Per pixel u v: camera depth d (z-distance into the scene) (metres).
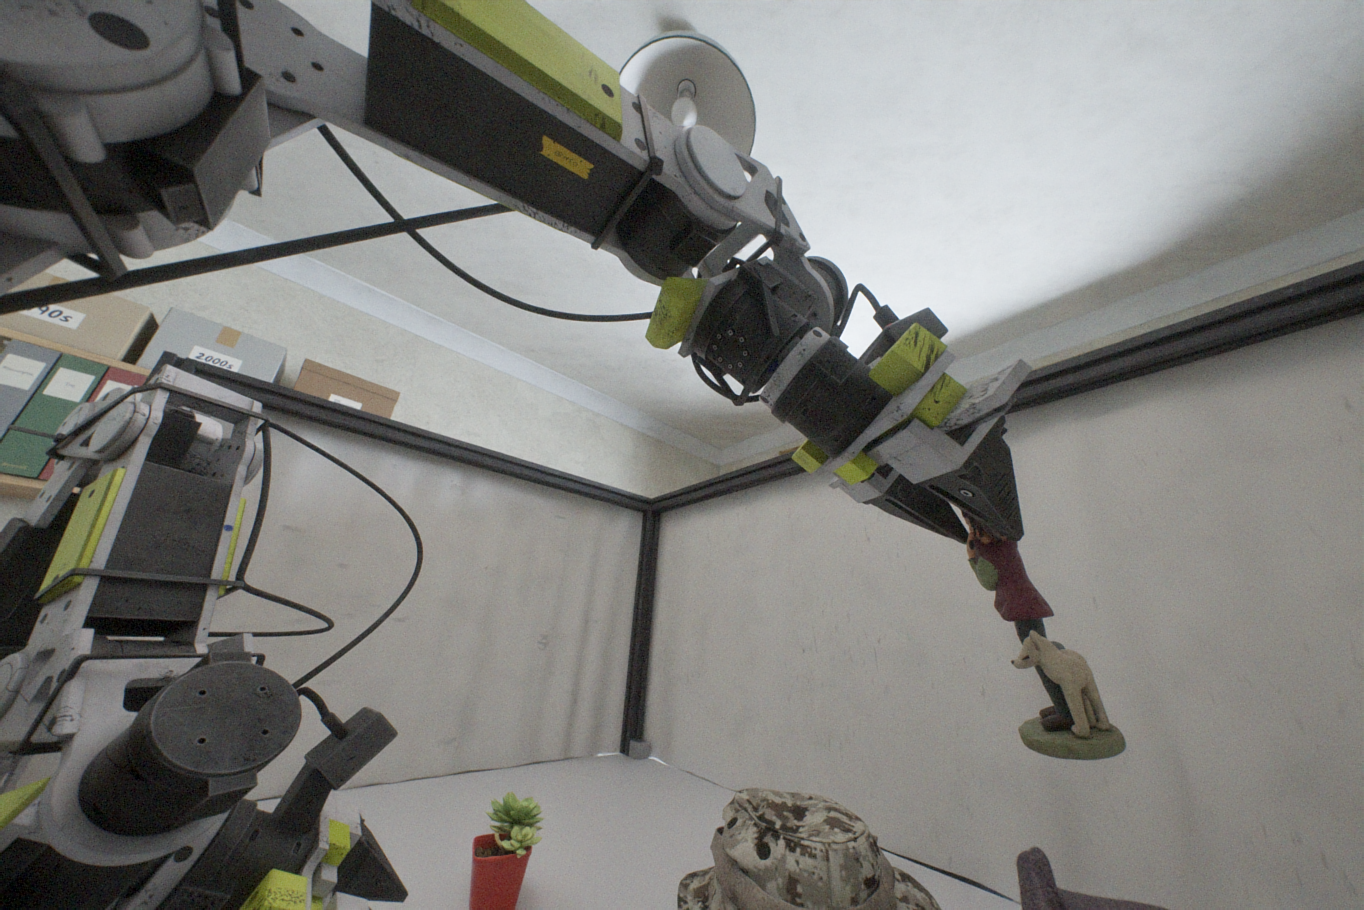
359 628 0.823
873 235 1.473
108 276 0.131
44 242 0.122
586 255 1.616
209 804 0.197
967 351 2.006
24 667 0.233
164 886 0.219
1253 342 0.500
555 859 0.560
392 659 0.840
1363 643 0.406
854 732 0.732
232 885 0.234
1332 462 0.445
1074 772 0.526
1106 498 0.569
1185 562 0.499
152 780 0.190
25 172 0.106
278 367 1.448
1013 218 1.389
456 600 0.941
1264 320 0.476
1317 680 0.419
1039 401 0.638
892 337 0.277
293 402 0.799
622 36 1.021
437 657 0.891
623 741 1.093
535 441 2.264
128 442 0.310
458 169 0.209
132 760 0.189
